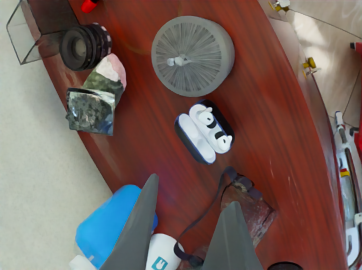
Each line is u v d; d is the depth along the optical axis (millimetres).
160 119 348
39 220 341
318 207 298
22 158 350
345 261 309
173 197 394
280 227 335
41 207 351
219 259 108
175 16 283
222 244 111
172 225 422
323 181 283
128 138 385
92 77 301
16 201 320
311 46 1018
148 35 307
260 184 323
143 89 341
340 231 296
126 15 307
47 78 428
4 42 362
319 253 323
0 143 324
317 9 936
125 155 402
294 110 269
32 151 369
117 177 431
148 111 351
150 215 90
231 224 112
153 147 372
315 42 1002
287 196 312
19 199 325
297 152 286
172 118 340
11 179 324
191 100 318
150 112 350
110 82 309
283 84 264
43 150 386
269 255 363
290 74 256
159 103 339
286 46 368
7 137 337
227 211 119
